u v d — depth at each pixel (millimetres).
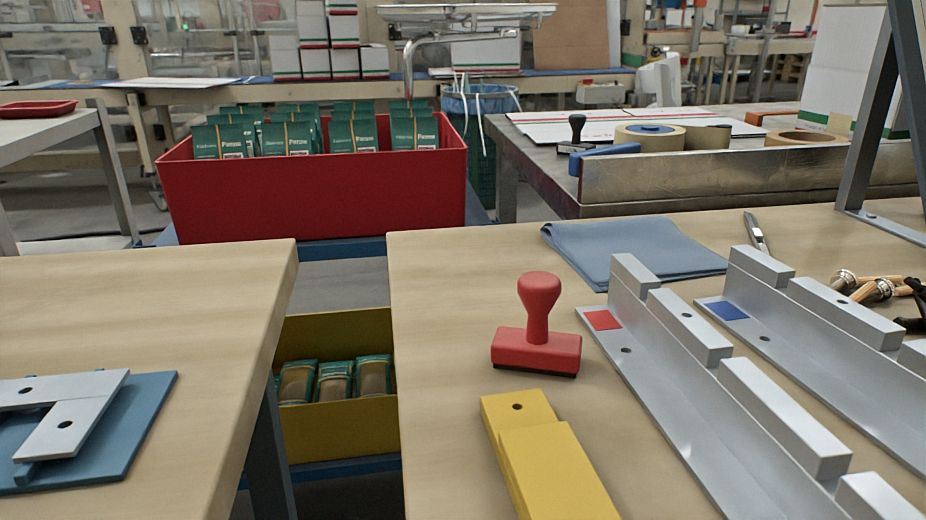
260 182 932
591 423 355
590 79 3482
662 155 736
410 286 532
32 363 423
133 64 3571
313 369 1400
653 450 333
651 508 295
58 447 319
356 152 997
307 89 3324
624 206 756
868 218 673
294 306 2300
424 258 591
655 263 560
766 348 423
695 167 750
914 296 460
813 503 265
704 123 1200
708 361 343
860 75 944
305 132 992
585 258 573
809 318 410
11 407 354
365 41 3726
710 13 8380
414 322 471
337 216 977
